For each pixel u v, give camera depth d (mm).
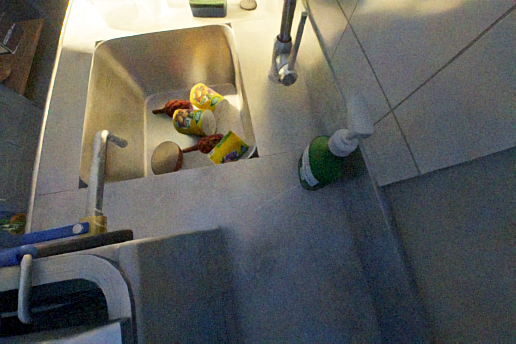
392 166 191
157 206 289
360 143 234
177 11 418
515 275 107
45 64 1456
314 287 265
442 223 155
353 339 246
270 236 283
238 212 291
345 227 291
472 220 130
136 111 502
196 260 148
